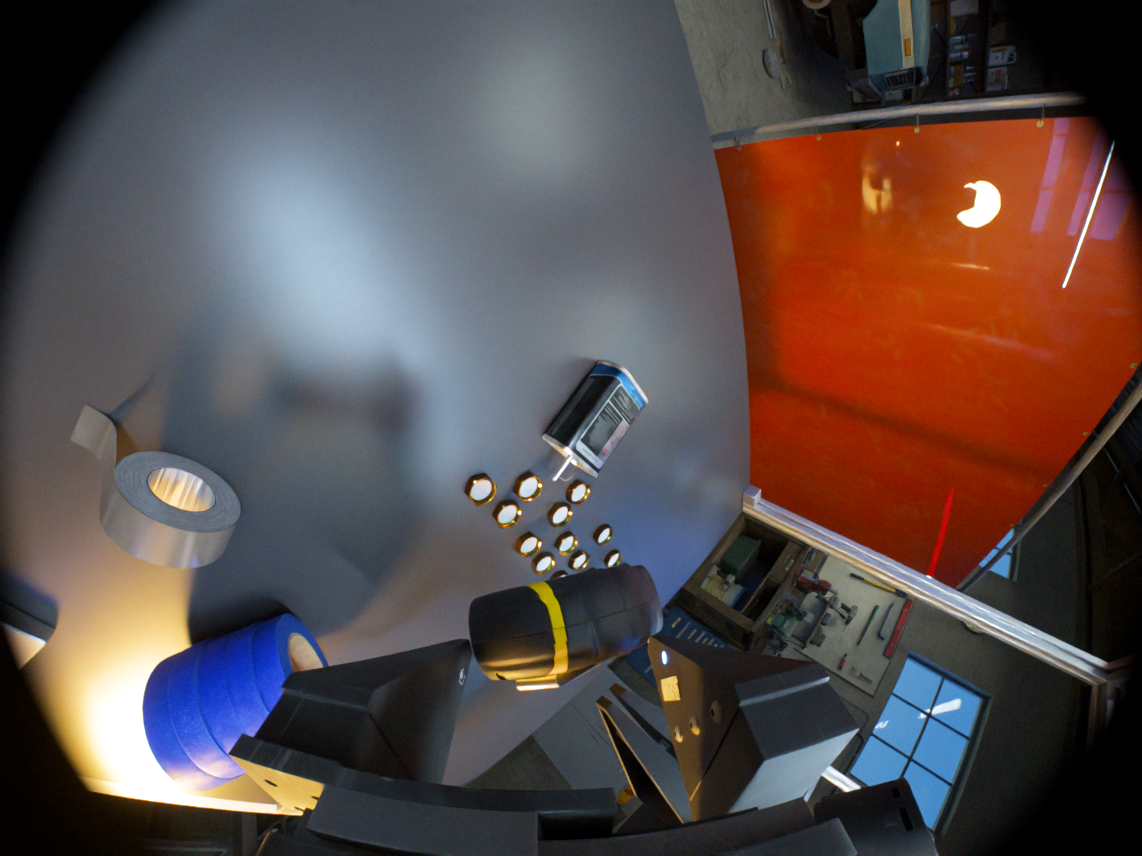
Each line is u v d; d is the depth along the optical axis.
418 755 0.074
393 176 0.215
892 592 2.446
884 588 2.490
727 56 1.474
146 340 0.142
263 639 0.196
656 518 0.608
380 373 0.265
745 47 1.538
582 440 0.368
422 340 0.279
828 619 2.473
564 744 2.221
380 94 0.181
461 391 0.317
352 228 0.212
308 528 0.256
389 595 0.327
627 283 0.400
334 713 0.055
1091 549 1.592
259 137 0.146
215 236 0.153
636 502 0.551
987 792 1.070
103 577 0.142
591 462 0.387
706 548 0.821
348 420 0.258
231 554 0.213
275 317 0.198
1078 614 1.418
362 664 0.081
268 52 0.124
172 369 0.158
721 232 0.484
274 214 0.173
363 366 0.254
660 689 0.123
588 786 1.916
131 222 0.115
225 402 0.189
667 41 0.304
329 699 0.057
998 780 1.081
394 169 0.213
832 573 2.863
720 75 1.494
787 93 1.987
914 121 2.809
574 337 0.378
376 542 0.303
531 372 0.359
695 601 3.021
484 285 0.297
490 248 0.288
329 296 0.219
